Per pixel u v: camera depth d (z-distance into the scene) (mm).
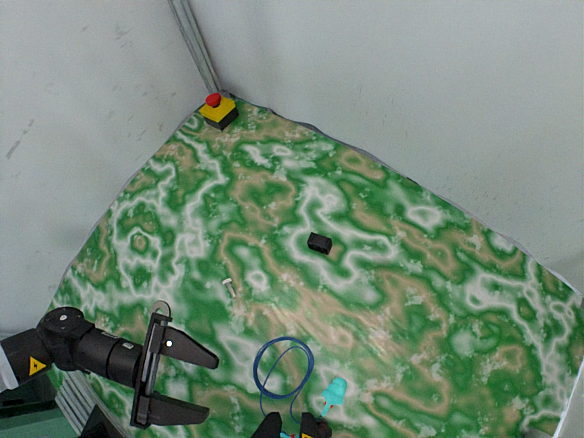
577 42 155
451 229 503
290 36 369
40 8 168
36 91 238
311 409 397
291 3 305
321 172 543
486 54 235
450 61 274
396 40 294
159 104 506
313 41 362
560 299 453
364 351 430
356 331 441
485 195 447
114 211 518
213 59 528
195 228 502
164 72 465
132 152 512
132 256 481
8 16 139
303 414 285
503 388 401
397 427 386
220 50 483
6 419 431
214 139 580
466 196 485
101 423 327
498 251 488
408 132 433
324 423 367
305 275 472
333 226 503
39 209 347
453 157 416
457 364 419
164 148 577
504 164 362
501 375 409
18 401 713
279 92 520
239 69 514
